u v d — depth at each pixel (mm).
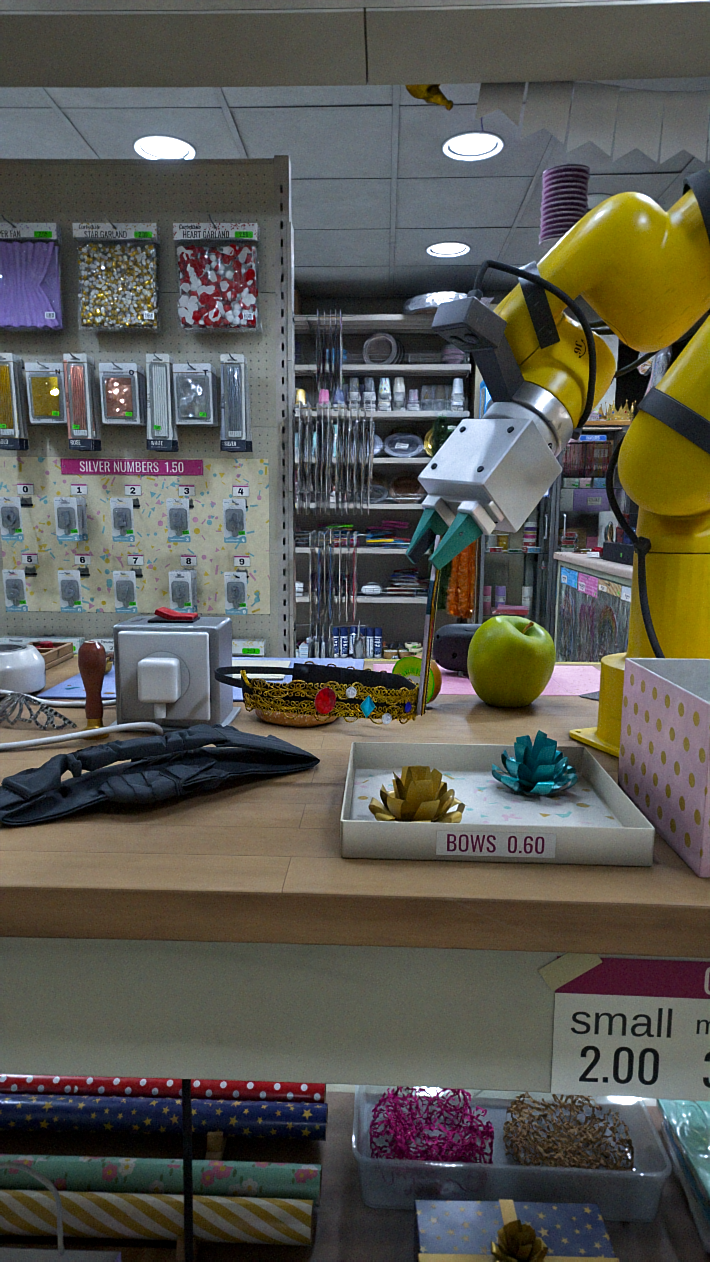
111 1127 1065
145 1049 497
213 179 2400
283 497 2596
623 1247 938
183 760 596
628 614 3078
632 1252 932
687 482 556
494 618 842
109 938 443
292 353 2476
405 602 5132
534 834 467
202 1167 976
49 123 2949
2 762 653
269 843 496
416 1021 486
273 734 738
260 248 2424
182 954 486
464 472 657
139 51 1923
